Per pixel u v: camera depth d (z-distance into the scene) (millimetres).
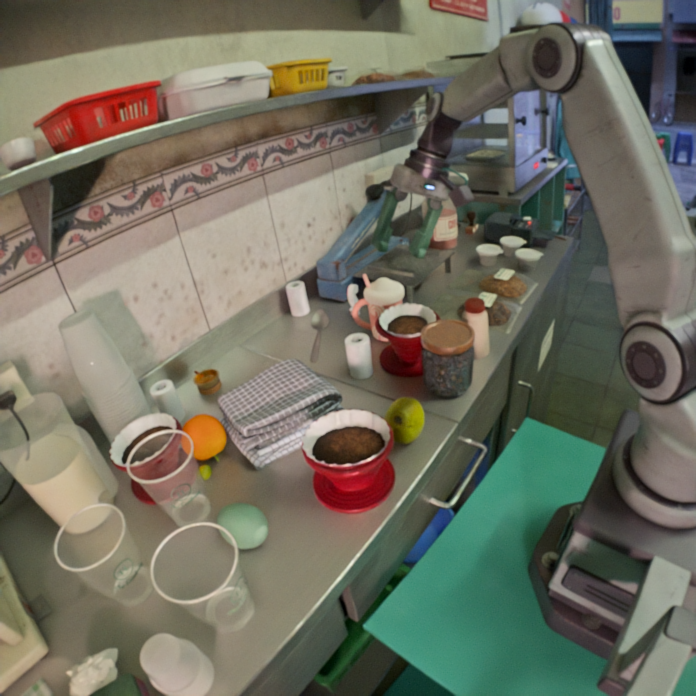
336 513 572
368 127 1156
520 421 1144
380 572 595
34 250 604
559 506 607
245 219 926
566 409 1778
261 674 410
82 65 566
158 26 634
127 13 585
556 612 439
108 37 579
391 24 1110
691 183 4470
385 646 990
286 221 1022
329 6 913
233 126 828
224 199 868
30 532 610
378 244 656
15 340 618
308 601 471
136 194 714
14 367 596
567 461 674
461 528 618
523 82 374
